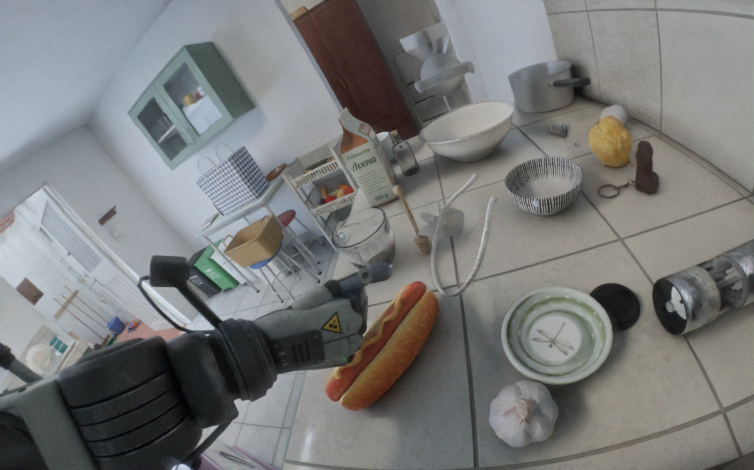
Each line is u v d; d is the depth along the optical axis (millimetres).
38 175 1492
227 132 2007
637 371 163
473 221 394
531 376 192
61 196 1682
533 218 340
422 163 617
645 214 250
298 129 1963
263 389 178
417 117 3052
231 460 758
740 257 122
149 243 2477
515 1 626
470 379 239
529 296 243
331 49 2450
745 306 129
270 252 1718
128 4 1013
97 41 1093
